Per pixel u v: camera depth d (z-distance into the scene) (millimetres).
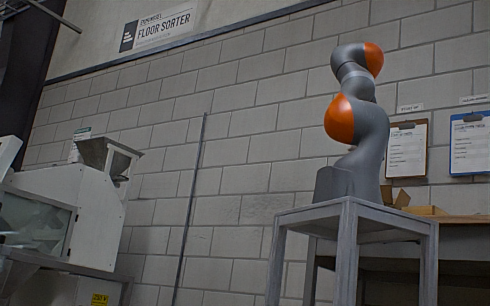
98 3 5537
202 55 4206
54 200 3157
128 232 4060
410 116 2923
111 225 3484
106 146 3539
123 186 4281
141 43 4790
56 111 5343
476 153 2608
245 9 4067
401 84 3022
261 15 3916
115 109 4711
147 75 4581
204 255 3514
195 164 3804
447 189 2666
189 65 4266
